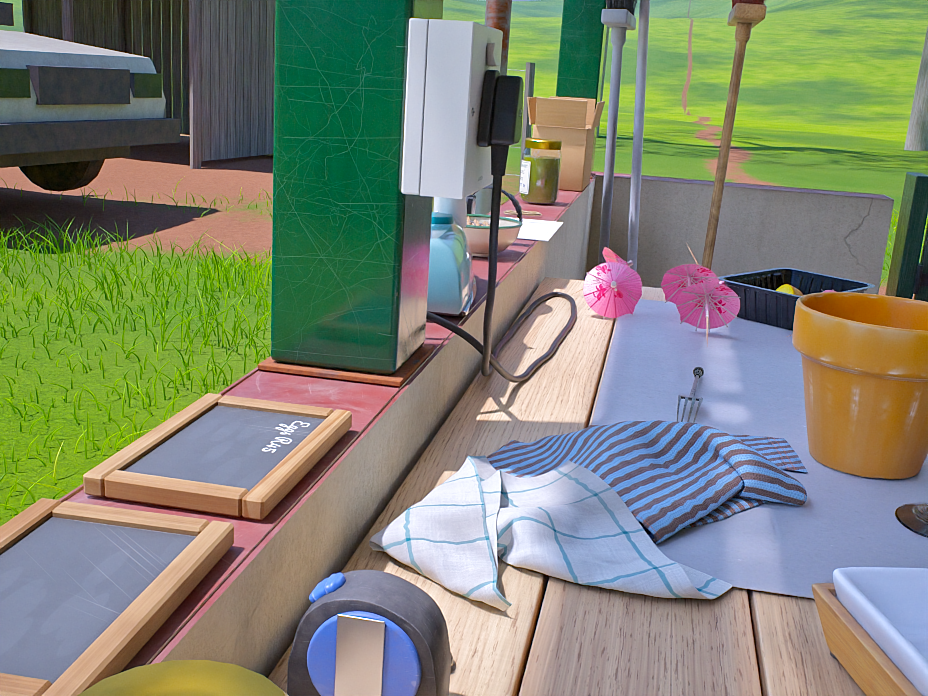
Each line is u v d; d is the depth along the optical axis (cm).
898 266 250.2
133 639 39.1
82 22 1367.3
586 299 132.8
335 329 75.9
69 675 36.1
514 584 61.8
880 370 77.1
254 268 539.1
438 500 68.9
